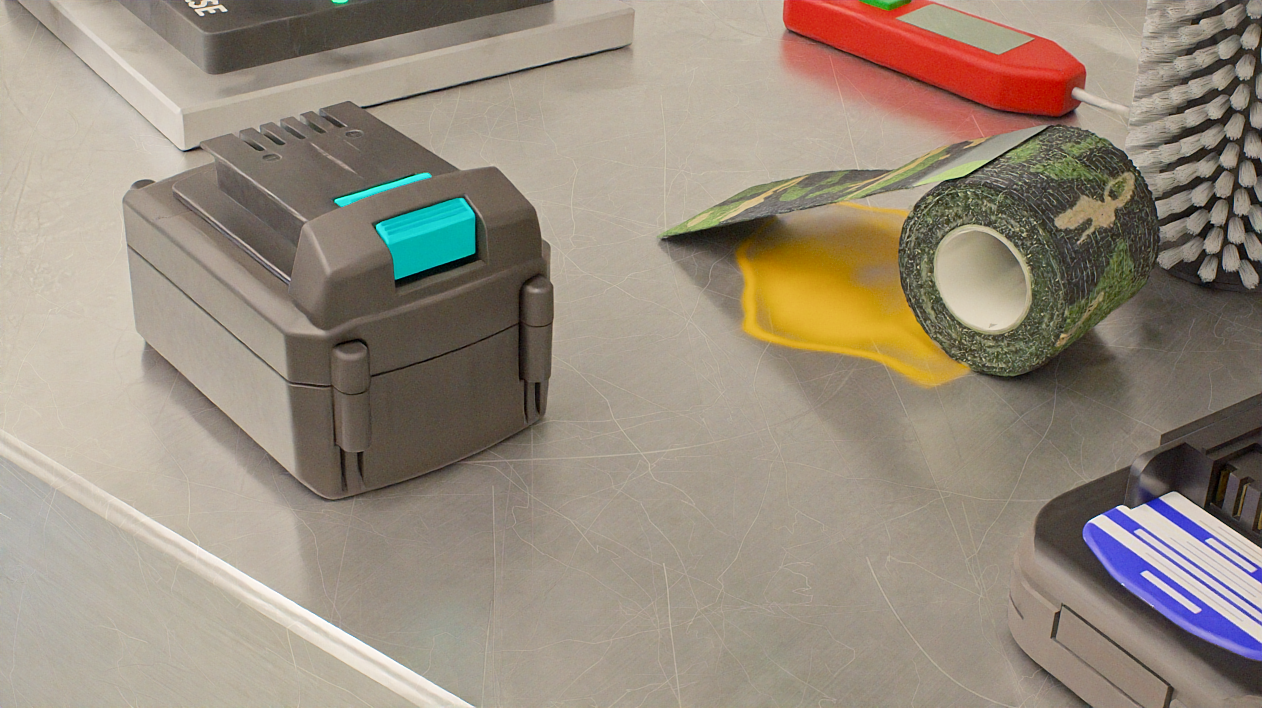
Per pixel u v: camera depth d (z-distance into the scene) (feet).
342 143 1.632
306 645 1.425
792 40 2.437
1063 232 1.655
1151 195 1.754
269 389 1.532
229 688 1.519
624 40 2.386
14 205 1.982
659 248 1.941
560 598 1.454
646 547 1.512
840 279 1.894
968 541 1.532
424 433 1.563
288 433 1.528
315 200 1.538
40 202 1.989
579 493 1.572
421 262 1.516
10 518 1.645
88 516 1.556
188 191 1.646
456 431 1.584
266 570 1.470
